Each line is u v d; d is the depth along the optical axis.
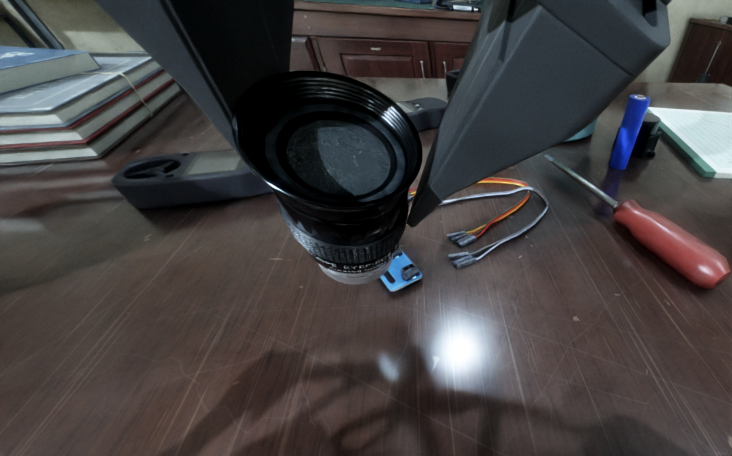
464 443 0.117
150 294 0.156
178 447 0.110
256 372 0.131
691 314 0.171
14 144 0.226
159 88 0.333
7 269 0.161
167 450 0.109
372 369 0.135
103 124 0.258
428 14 1.394
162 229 0.192
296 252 0.185
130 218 0.197
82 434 0.110
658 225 0.195
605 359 0.147
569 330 0.158
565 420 0.125
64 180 0.222
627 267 0.196
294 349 0.140
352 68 1.473
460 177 0.075
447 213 0.226
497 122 0.057
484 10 0.081
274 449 0.111
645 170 0.302
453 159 0.069
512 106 0.054
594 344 0.153
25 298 0.149
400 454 0.113
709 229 0.234
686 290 0.185
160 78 0.341
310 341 0.143
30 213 0.194
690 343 0.157
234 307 0.154
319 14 1.323
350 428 0.118
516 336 0.153
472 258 0.188
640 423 0.127
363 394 0.127
